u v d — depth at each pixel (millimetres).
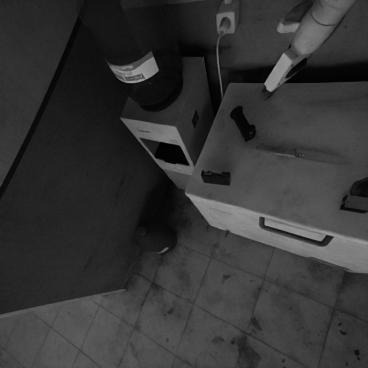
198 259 1696
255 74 1021
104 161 1155
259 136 879
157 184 1758
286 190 794
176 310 1664
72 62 861
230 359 1469
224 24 812
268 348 1411
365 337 1280
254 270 1539
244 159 878
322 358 1317
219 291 1587
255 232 1222
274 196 804
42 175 885
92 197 1160
